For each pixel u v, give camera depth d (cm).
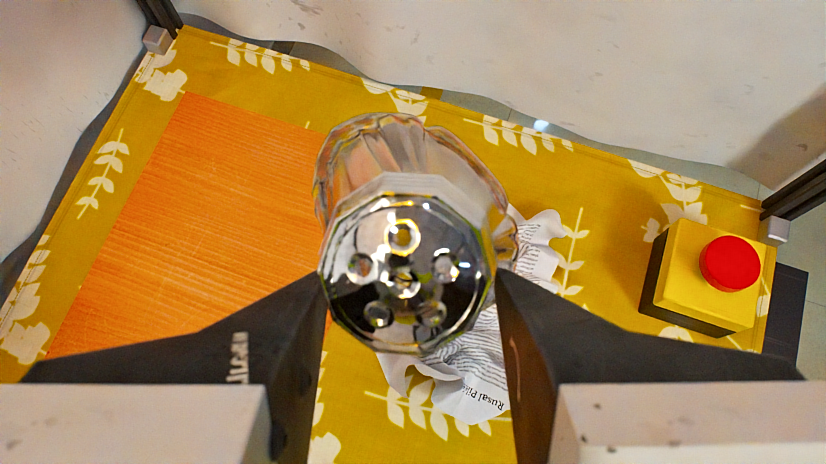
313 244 49.6
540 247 47.9
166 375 8.5
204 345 9.4
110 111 88.7
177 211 50.5
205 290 48.3
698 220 50.6
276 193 51.0
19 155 46.4
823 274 128.0
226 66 55.4
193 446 7.0
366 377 46.4
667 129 48.6
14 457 6.9
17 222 48.0
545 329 10.1
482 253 10.7
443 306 10.5
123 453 6.9
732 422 7.3
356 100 54.2
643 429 7.2
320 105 54.1
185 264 49.0
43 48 45.1
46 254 49.5
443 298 10.5
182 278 48.6
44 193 50.2
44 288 48.6
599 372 8.6
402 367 43.7
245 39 122.8
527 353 10.2
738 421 7.3
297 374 10.2
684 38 38.3
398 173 11.7
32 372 8.6
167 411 7.5
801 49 36.6
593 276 49.0
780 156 47.7
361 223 10.5
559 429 8.0
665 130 48.8
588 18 40.3
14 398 7.7
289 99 54.3
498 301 13.6
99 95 52.7
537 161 52.3
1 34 41.4
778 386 7.9
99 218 50.5
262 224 50.1
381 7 44.9
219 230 49.9
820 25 34.4
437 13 44.9
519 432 10.9
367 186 11.6
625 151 137.4
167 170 51.7
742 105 43.3
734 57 38.8
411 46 49.2
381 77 54.1
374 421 45.3
